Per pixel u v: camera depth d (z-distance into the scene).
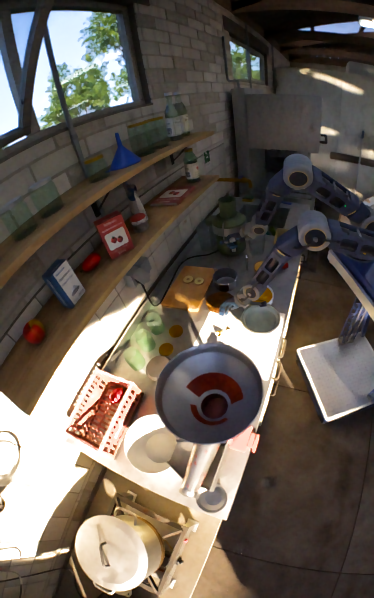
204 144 1.366
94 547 0.559
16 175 0.429
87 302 0.641
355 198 0.734
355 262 0.903
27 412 0.447
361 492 1.303
